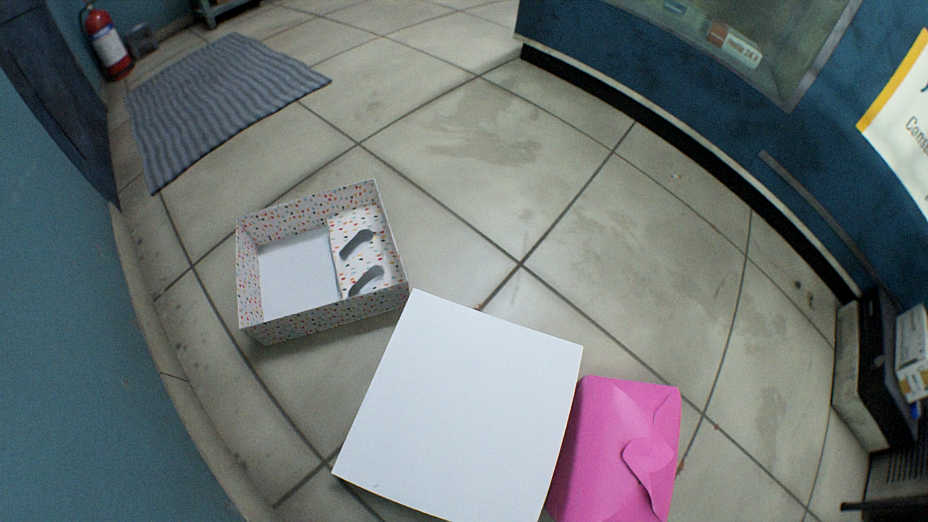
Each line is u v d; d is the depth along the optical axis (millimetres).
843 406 330
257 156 696
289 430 406
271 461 378
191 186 648
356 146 711
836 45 259
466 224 604
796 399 395
